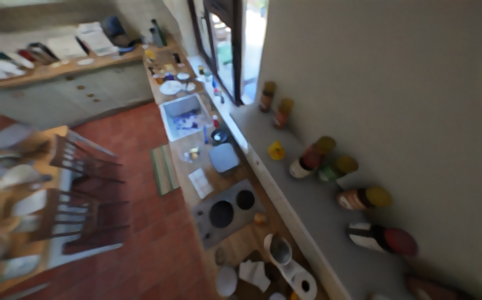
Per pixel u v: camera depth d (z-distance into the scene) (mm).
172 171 2014
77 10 1767
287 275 650
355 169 257
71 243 1209
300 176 320
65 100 2029
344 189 342
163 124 2476
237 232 885
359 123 248
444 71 149
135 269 1449
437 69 152
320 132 336
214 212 928
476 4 121
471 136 150
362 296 242
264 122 448
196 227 895
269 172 359
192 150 1101
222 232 877
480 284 192
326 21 229
